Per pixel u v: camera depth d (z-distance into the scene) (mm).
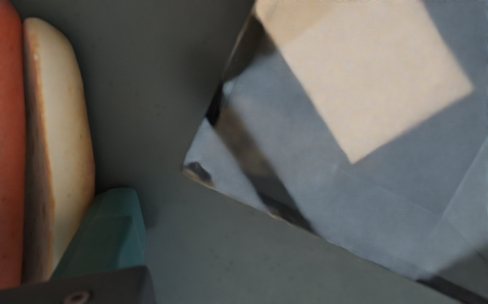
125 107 187
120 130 188
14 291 99
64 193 162
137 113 187
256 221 192
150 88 185
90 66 185
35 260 178
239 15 180
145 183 191
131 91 186
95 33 183
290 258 194
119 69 185
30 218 185
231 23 181
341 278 195
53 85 153
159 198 192
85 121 166
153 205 192
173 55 183
